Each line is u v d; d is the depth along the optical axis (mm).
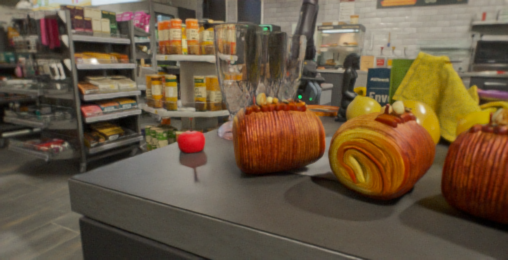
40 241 1827
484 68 3951
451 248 226
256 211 277
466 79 3543
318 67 4301
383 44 4479
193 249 282
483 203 250
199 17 5760
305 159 350
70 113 2742
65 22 2632
